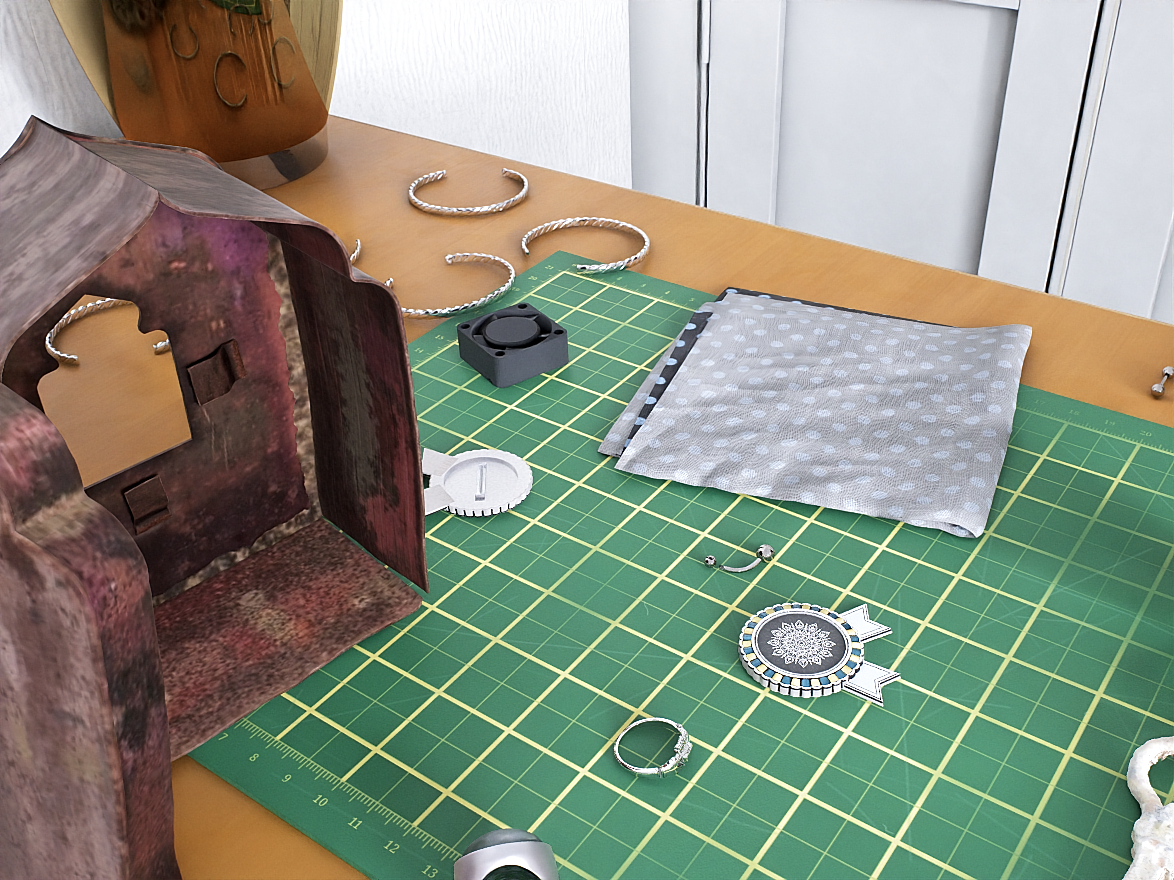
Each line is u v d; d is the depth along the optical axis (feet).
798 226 3.944
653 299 1.769
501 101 3.524
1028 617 1.202
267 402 1.261
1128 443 1.435
